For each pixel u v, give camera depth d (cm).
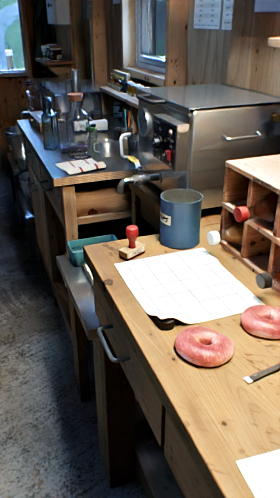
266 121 117.0
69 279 145.7
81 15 349.4
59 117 240.6
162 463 140.0
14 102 440.3
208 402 65.1
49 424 172.3
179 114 115.2
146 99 122.7
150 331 80.0
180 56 198.5
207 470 56.3
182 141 112.1
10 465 156.7
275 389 67.3
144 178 131.7
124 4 239.9
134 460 146.1
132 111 211.1
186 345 72.5
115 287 93.1
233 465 56.0
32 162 234.2
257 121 116.1
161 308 86.0
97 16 295.8
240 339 77.8
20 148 342.4
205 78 186.6
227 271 98.1
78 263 151.8
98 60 307.8
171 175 126.2
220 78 175.7
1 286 261.4
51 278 240.5
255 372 70.5
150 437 148.7
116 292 91.4
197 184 118.1
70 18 342.3
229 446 58.4
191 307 86.1
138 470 144.8
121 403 132.8
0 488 149.0
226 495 52.5
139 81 257.5
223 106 111.2
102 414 139.5
